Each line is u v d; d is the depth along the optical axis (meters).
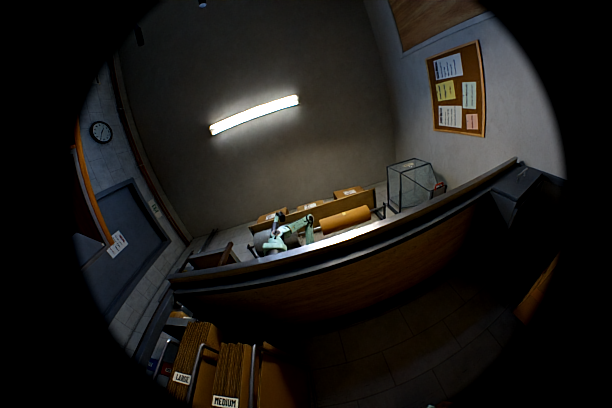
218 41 1.228
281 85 1.620
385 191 2.046
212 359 0.288
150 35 0.886
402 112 1.712
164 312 0.347
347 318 0.733
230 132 1.735
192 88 1.401
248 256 1.551
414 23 0.872
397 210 1.610
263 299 0.578
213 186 1.964
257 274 0.483
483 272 0.544
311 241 0.966
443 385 0.286
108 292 0.626
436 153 1.401
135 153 1.339
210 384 0.218
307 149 1.995
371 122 1.971
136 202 1.336
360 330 0.697
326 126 1.912
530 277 0.422
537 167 0.439
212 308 0.579
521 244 0.594
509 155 0.630
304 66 1.563
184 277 0.466
